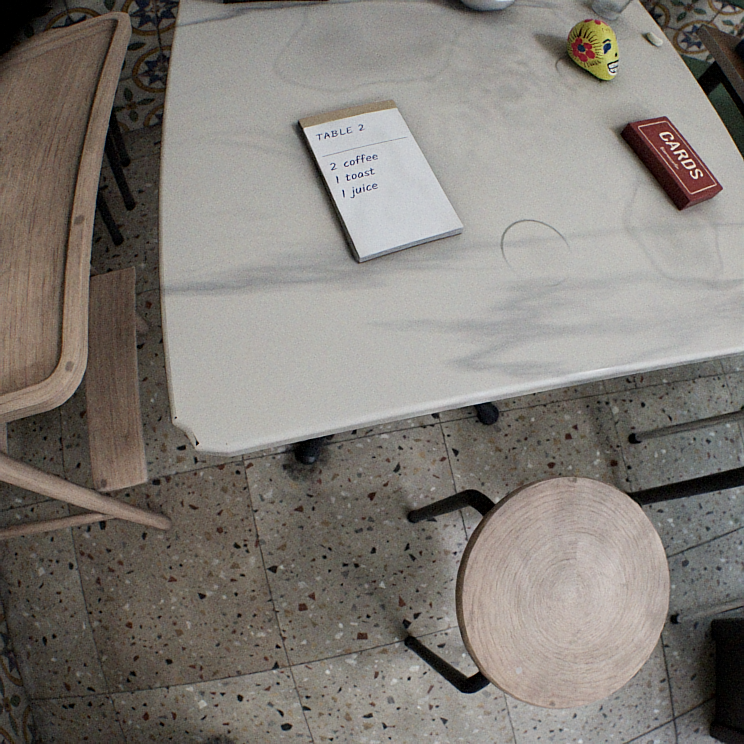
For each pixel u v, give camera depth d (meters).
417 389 0.357
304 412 0.335
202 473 0.989
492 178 0.406
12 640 0.795
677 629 1.204
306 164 0.365
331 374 0.344
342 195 0.360
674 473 1.273
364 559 1.047
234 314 0.333
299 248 0.353
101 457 0.659
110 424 0.671
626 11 0.529
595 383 1.255
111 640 0.873
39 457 0.888
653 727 1.144
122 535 0.921
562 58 0.465
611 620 0.677
